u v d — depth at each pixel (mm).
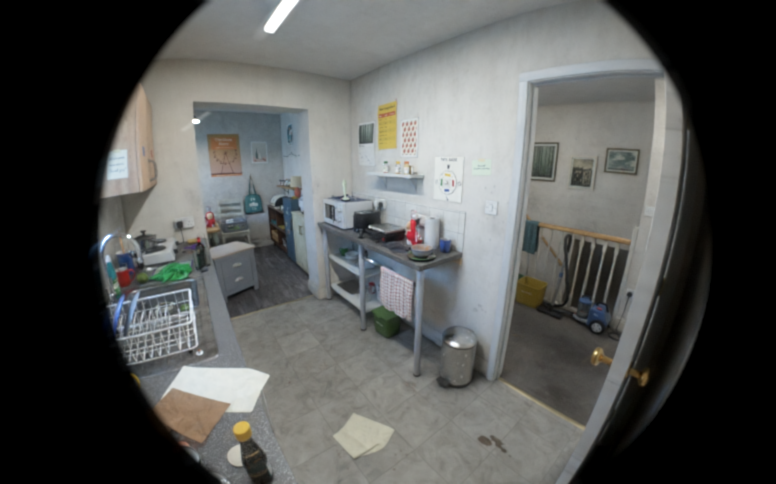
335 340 2349
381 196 2619
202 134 3915
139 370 697
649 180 2102
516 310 2890
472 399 1747
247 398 677
